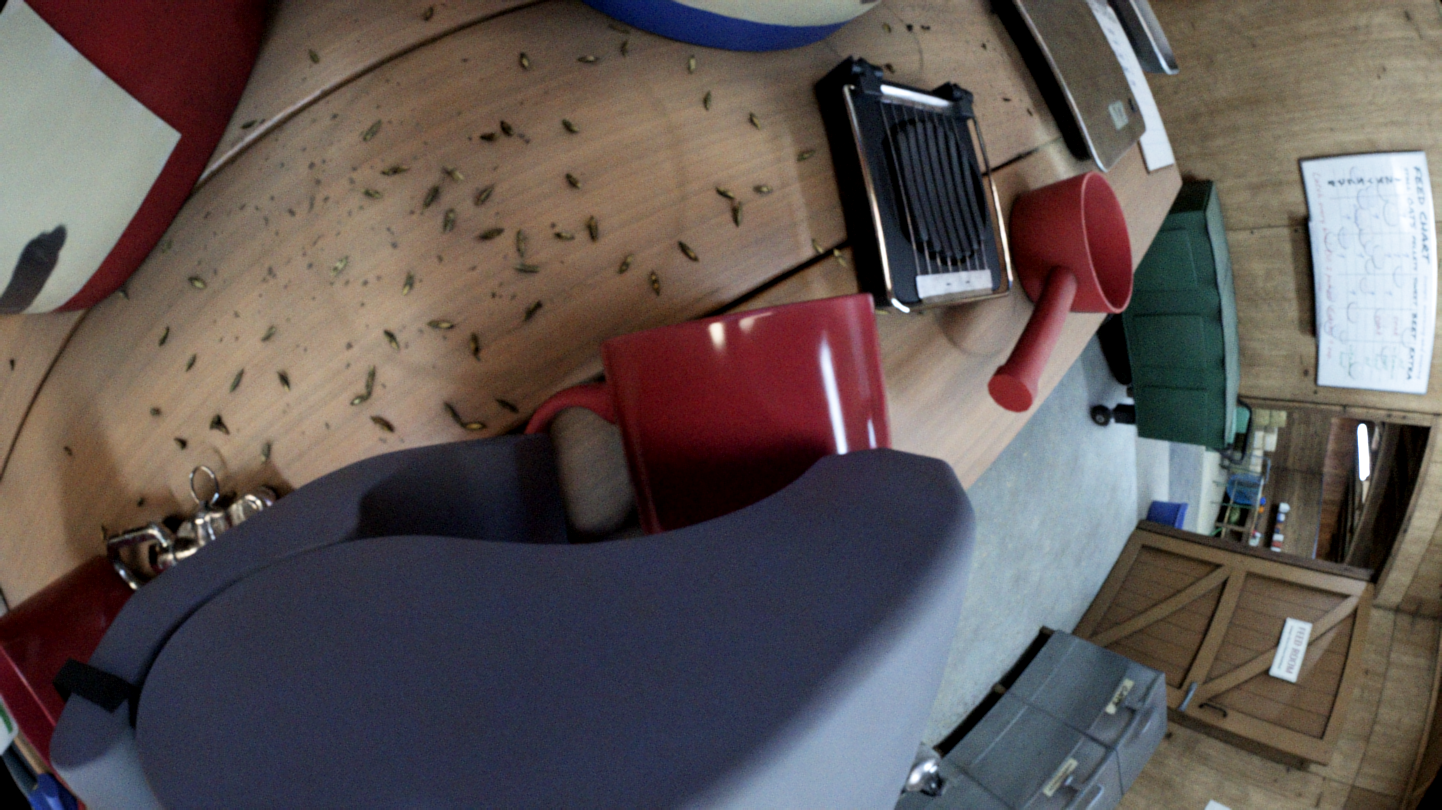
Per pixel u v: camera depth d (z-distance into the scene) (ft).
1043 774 4.040
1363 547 5.310
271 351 0.378
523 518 0.321
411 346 0.453
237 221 0.339
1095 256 0.852
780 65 0.609
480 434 0.490
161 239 0.280
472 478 0.275
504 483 0.303
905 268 0.607
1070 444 6.205
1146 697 3.951
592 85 0.508
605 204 0.530
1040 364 0.618
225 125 0.299
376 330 0.435
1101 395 6.657
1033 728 4.842
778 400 0.331
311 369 0.403
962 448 0.792
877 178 0.582
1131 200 1.177
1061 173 0.938
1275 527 13.180
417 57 0.413
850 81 0.561
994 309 0.813
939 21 0.753
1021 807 3.761
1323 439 12.045
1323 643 2.335
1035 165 0.882
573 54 0.494
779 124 0.613
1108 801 3.495
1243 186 3.479
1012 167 0.840
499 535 0.295
